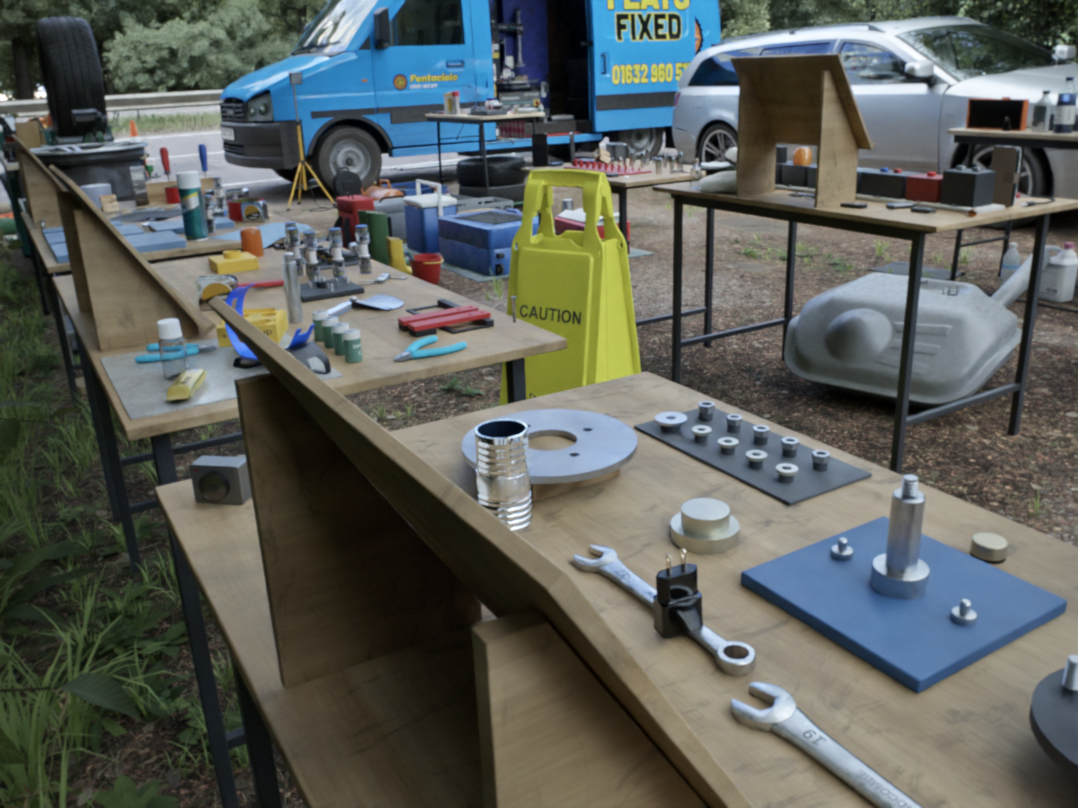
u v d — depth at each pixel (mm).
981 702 627
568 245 2081
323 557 656
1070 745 528
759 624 726
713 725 617
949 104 6527
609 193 2073
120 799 1576
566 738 346
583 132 11054
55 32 4847
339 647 683
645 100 10794
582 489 970
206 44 30441
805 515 896
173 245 2471
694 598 700
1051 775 560
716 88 8604
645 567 815
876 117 7063
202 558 859
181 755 1663
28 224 3044
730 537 836
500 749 330
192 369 1344
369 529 669
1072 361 3668
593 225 2040
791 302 3737
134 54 30179
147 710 1821
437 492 326
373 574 681
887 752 586
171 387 1271
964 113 6434
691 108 8890
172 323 1343
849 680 656
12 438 1985
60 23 4906
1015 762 572
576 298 2077
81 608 2163
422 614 714
